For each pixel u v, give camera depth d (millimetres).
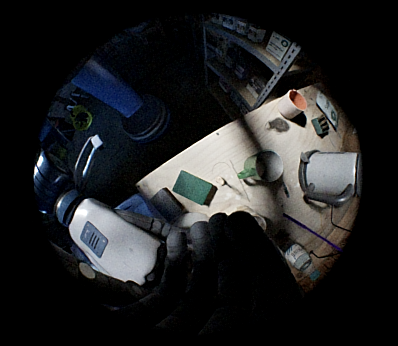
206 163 337
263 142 318
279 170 236
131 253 93
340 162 146
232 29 286
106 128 1363
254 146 322
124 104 833
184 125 1244
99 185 1400
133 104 914
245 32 264
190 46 1033
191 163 342
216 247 69
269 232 323
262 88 551
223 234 66
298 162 306
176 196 349
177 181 314
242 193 329
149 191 358
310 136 295
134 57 1300
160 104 991
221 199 336
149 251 100
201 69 1198
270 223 322
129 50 1315
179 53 1217
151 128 1015
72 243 1658
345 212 267
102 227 97
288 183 313
